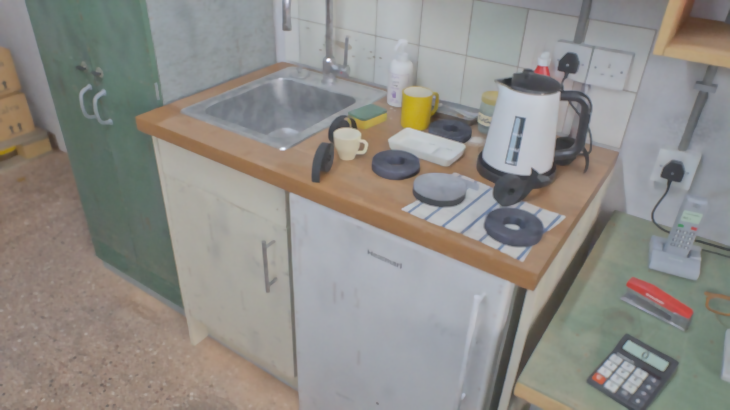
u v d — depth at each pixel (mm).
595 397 970
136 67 1590
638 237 1380
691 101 1293
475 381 1227
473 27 1509
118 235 2125
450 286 1148
